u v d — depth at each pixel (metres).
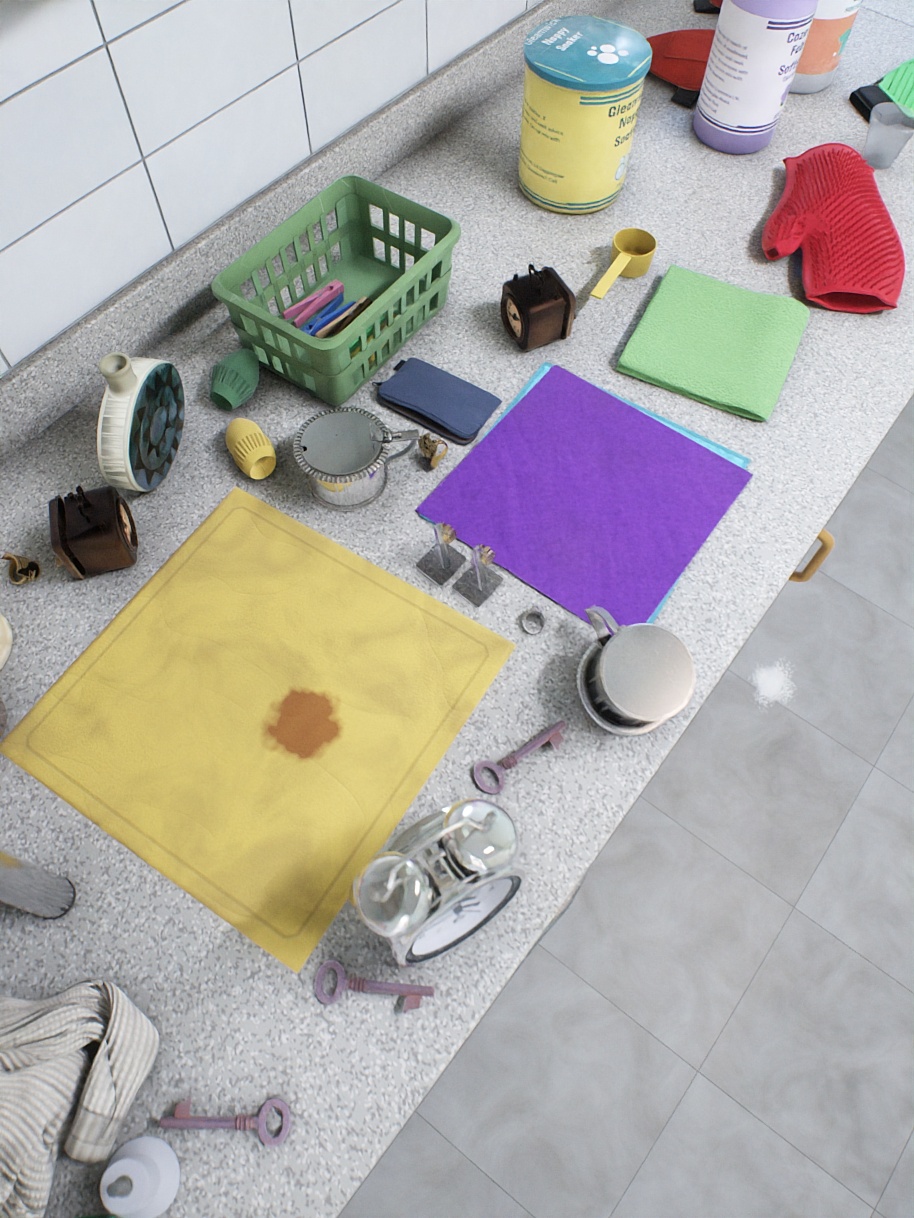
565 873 0.616
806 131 1.056
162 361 0.740
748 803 1.568
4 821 0.630
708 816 1.556
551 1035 1.379
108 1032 0.534
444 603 0.723
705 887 1.495
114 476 0.716
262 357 0.850
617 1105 1.330
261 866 0.612
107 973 0.580
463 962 0.586
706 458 0.796
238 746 0.656
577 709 0.677
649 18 1.184
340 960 0.586
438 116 1.021
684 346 0.853
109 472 0.714
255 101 0.800
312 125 0.878
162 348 0.863
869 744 1.624
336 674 0.686
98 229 0.743
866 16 1.202
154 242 0.802
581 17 0.885
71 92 0.649
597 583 0.730
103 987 0.562
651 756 0.659
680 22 1.180
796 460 0.800
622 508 0.767
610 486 0.779
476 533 0.753
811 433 0.816
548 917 0.602
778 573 0.739
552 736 0.656
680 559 0.742
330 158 0.914
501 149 1.027
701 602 0.725
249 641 0.699
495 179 0.998
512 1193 1.271
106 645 0.696
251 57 0.767
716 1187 1.275
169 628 0.704
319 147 0.905
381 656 0.694
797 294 0.909
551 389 0.835
